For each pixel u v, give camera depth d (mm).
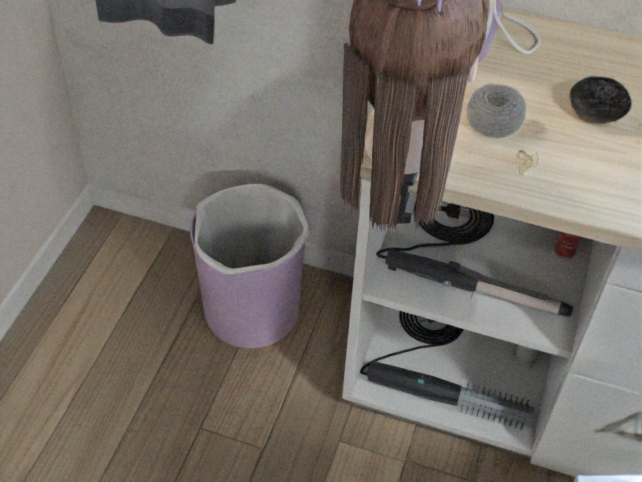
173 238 2243
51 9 1891
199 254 1840
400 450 1883
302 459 1863
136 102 2007
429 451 1883
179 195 2188
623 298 1382
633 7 1472
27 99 1899
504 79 1417
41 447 1864
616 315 1413
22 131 1913
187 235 2250
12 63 1812
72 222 2215
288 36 1741
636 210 1241
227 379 1982
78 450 1862
